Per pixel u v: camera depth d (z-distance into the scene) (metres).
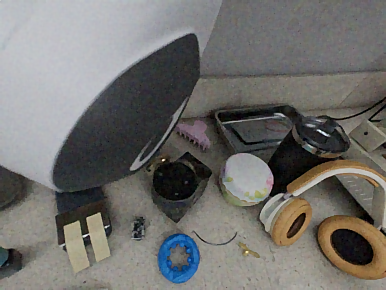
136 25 0.086
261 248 0.409
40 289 0.322
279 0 0.457
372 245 0.368
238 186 0.394
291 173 0.413
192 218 0.419
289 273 0.392
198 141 0.535
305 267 0.404
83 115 0.077
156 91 0.094
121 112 0.084
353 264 0.386
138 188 0.440
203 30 0.141
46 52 0.074
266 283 0.374
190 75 0.116
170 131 0.153
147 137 0.097
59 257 0.347
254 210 0.456
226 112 0.599
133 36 0.086
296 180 0.390
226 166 0.420
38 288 0.322
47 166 0.084
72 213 0.338
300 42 0.546
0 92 0.074
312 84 0.644
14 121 0.077
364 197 0.453
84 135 0.080
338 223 0.397
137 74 0.086
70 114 0.076
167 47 0.101
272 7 0.463
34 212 0.382
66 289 0.325
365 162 0.521
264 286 0.371
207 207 0.440
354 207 0.511
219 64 0.525
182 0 0.102
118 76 0.081
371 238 0.368
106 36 0.080
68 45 0.076
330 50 0.593
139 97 0.087
